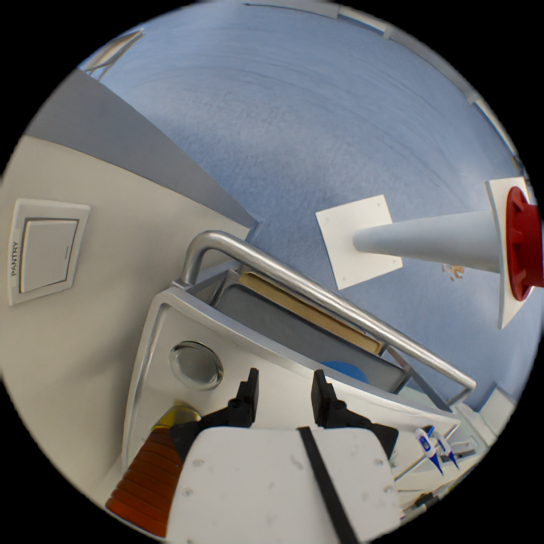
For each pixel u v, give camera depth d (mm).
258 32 851
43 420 101
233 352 225
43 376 116
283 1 592
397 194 1024
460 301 1079
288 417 235
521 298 153
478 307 1068
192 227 386
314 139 1015
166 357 234
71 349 169
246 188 1087
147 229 247
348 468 61
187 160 242
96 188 131
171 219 295
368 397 211
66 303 147
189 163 250
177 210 298
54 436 117
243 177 1079
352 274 1104
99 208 147
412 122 921
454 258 353
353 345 458
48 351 126
